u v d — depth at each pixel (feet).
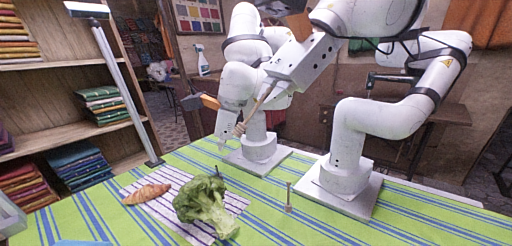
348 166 1.624
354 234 1.421
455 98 4.502
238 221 1.587
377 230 1.441
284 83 0.974
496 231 1.381
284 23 6.211
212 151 2.723
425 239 1.356
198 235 1.472
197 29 5.120
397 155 5.396
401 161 5.855
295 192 1.851
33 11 3.000
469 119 3.546
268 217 1.607
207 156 2.601
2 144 2.551
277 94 0.980
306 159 2.396
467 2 3.581
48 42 3.202
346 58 5.547
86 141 3.749
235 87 1.422
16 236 1.572
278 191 1.891
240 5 1.622
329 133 6.958
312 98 6.765
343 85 5.926
